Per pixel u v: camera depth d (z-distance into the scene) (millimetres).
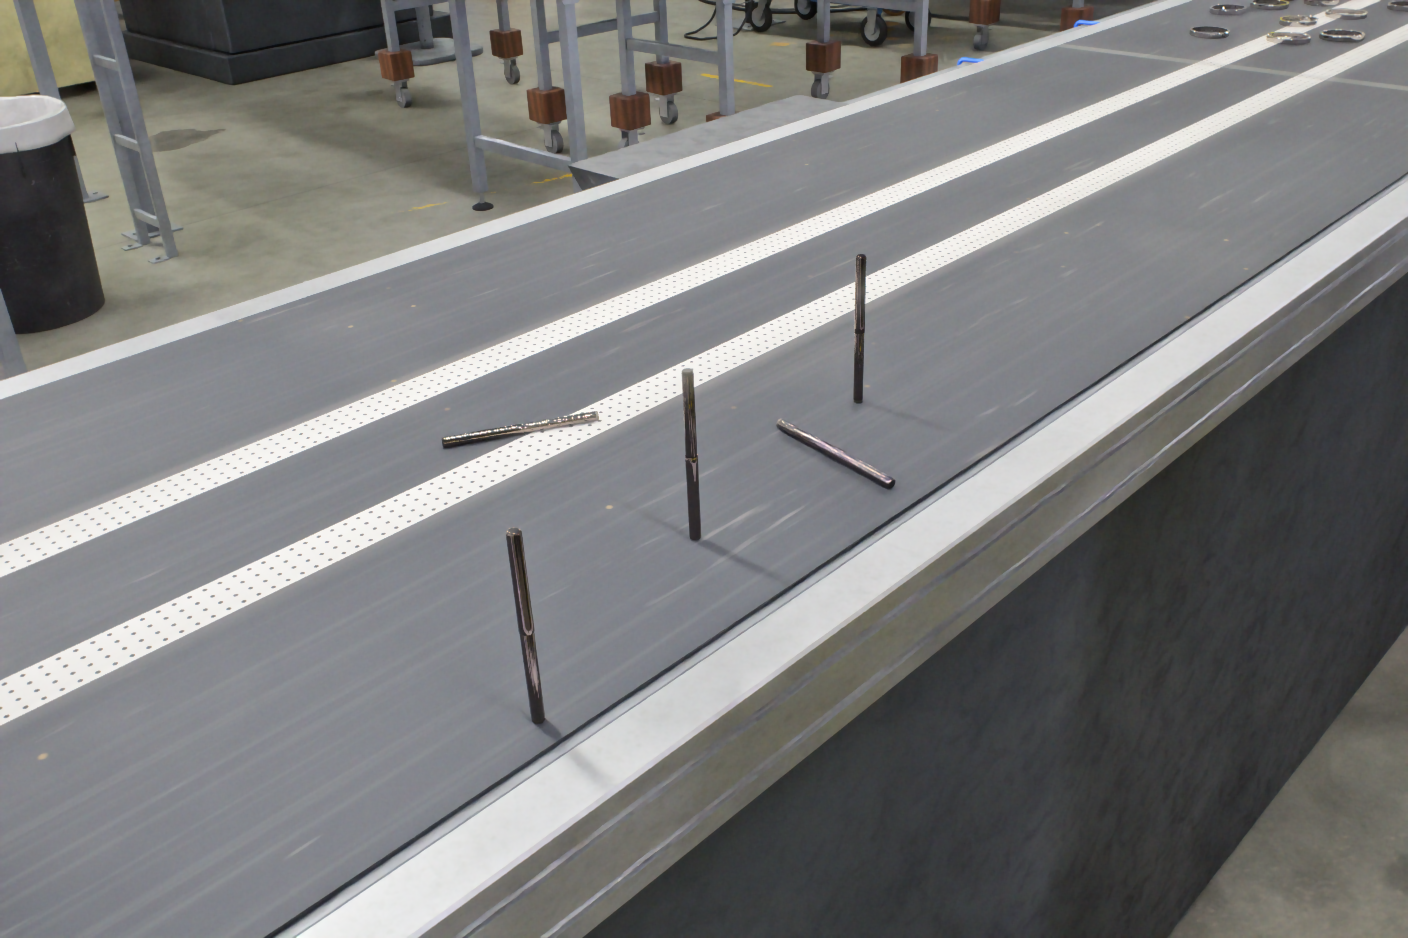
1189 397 1022
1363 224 1284
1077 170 1469
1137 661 1227
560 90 4985
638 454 917
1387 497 1782
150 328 3665
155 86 6490
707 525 829
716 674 700
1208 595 1324
